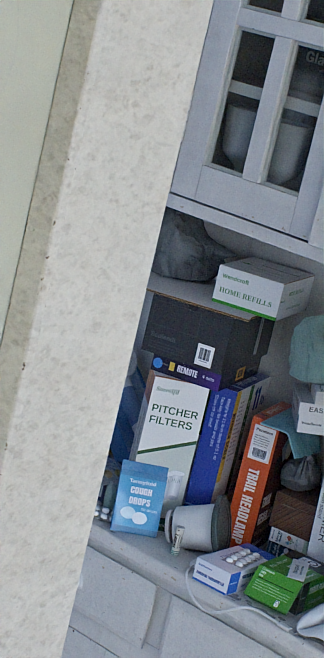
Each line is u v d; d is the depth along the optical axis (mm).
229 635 2460
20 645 1316
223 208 2473
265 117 2415
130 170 1229
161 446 2638
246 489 2639
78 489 1308
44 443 1256
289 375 2789
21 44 1128
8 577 1276
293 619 2433
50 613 1333
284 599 2433
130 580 2589
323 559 2590
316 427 2534
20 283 1194
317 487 2719
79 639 2698
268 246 2812
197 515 2586
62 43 1158
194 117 2507
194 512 2592
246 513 2644
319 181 2352
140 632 2581
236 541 2657
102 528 2624
